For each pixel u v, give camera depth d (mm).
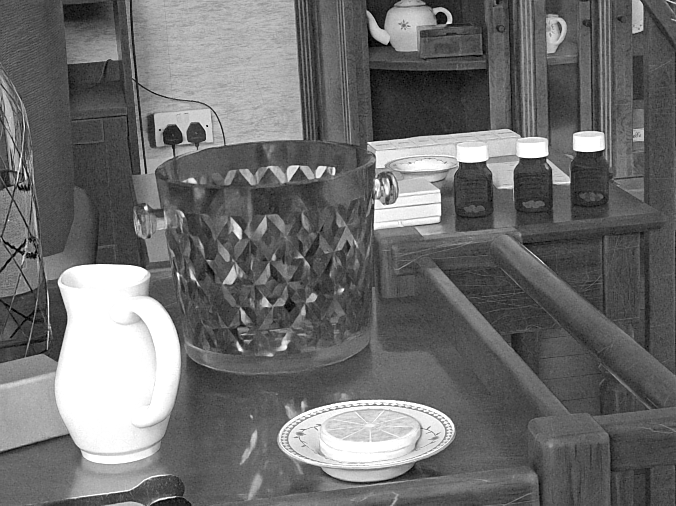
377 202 1612
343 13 3715
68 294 829
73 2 3404
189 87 3987
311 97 3989
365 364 985
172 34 3946
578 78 3656
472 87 3990
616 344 878
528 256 1062
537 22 3589
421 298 1098
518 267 1056
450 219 1647
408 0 3872
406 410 855
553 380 2932
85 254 1663
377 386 944
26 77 1424
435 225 1625
